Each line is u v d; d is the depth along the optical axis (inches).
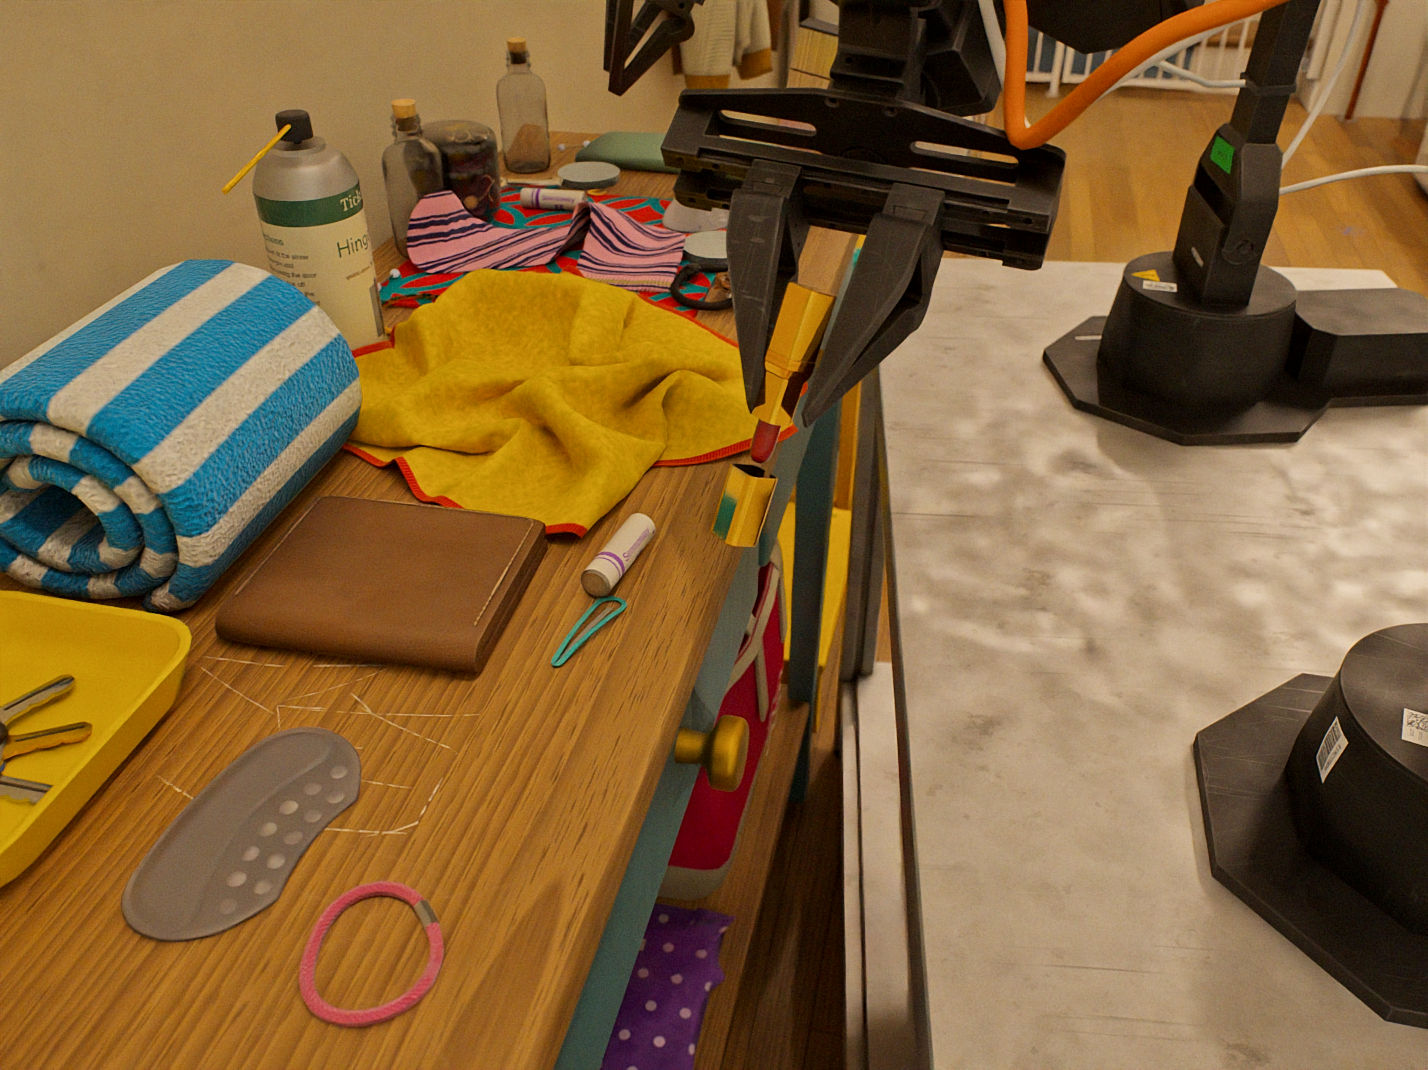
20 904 14.64
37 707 17.27
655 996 39.35
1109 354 35.93
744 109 17.70
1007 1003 18.77
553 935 14.24
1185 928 19.92
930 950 19.59
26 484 18.38
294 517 21.70
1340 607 27.05
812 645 50.17
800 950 49.51
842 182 17.17
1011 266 17.58
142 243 24.67
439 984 13.69
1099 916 20.13
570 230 31.09
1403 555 28.71
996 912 20.20
